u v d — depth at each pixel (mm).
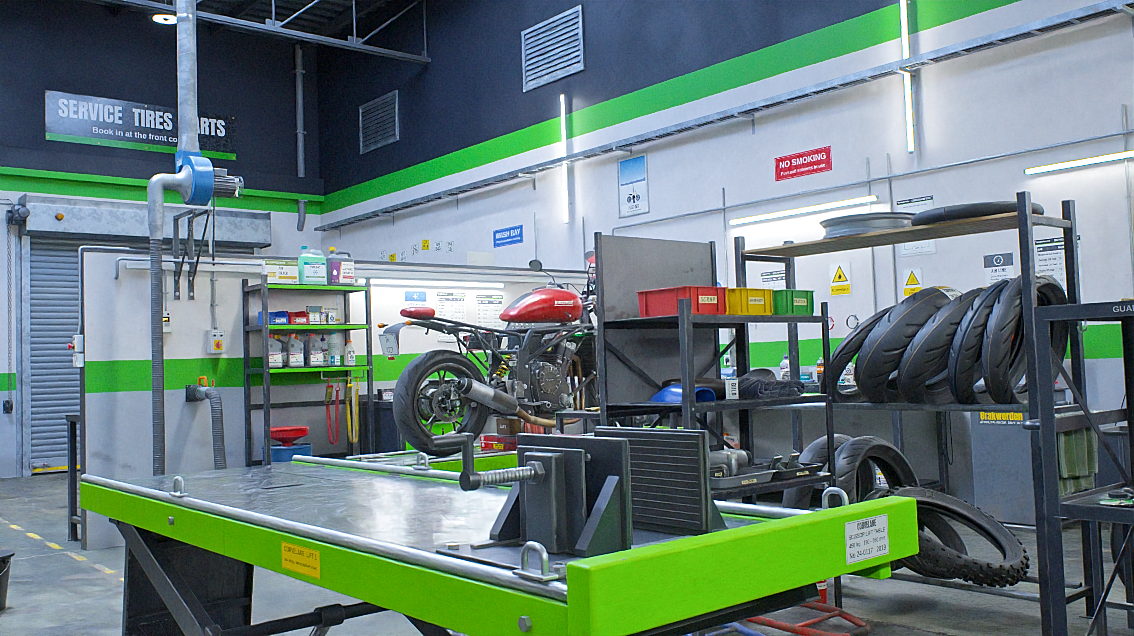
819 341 7840
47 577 5621
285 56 14349
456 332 5854
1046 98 6493
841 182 7694
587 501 1491
